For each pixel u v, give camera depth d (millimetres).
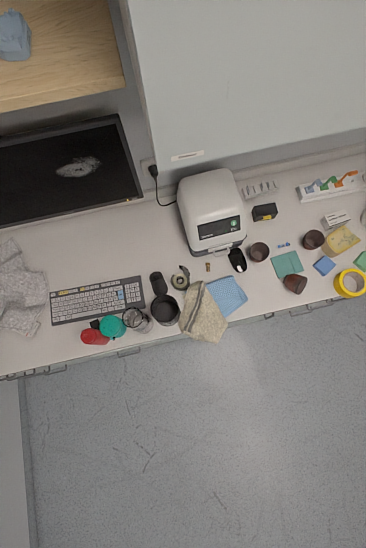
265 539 1658
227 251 1155
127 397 1871
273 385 1866
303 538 1655
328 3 323
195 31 319
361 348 1910
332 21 344
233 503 1707
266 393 1855
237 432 1803
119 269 1148
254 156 1122
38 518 1714
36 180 818
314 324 1957
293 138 538
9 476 1578
